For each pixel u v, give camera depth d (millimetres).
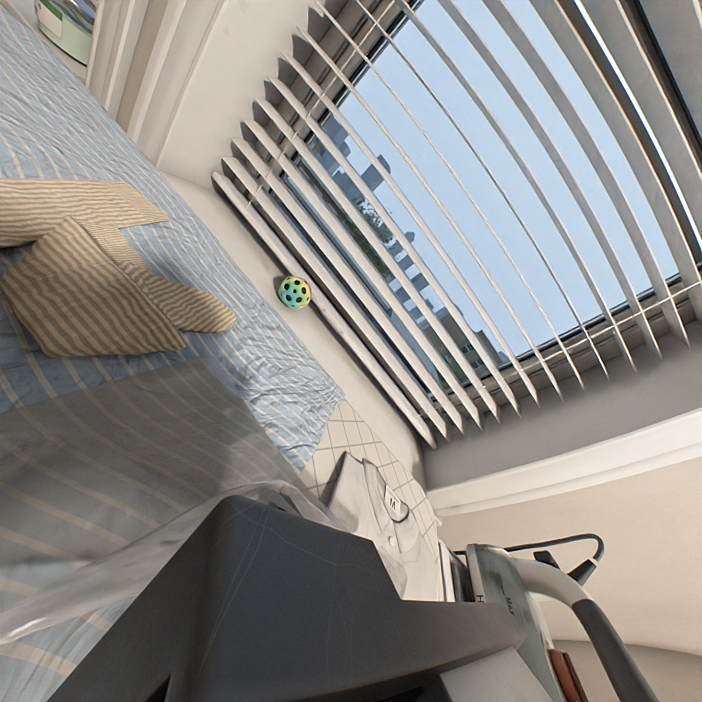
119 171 201
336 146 371
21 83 161
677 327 291
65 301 99
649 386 299
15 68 164
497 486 379
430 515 291
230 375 176
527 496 362
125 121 339
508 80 250
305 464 182
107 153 200
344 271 427
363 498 203
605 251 304
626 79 230
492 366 413
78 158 170
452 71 284
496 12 239
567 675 163
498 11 234
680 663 407
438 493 435
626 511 330
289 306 410
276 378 215
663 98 205
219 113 338
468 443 467
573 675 166
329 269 464
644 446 272
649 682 412
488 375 486
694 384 257
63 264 108
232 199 424
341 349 511
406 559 198
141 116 312
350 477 206
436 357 443
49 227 122
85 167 171
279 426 185
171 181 358
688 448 251
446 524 479
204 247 237
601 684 443
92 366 109
